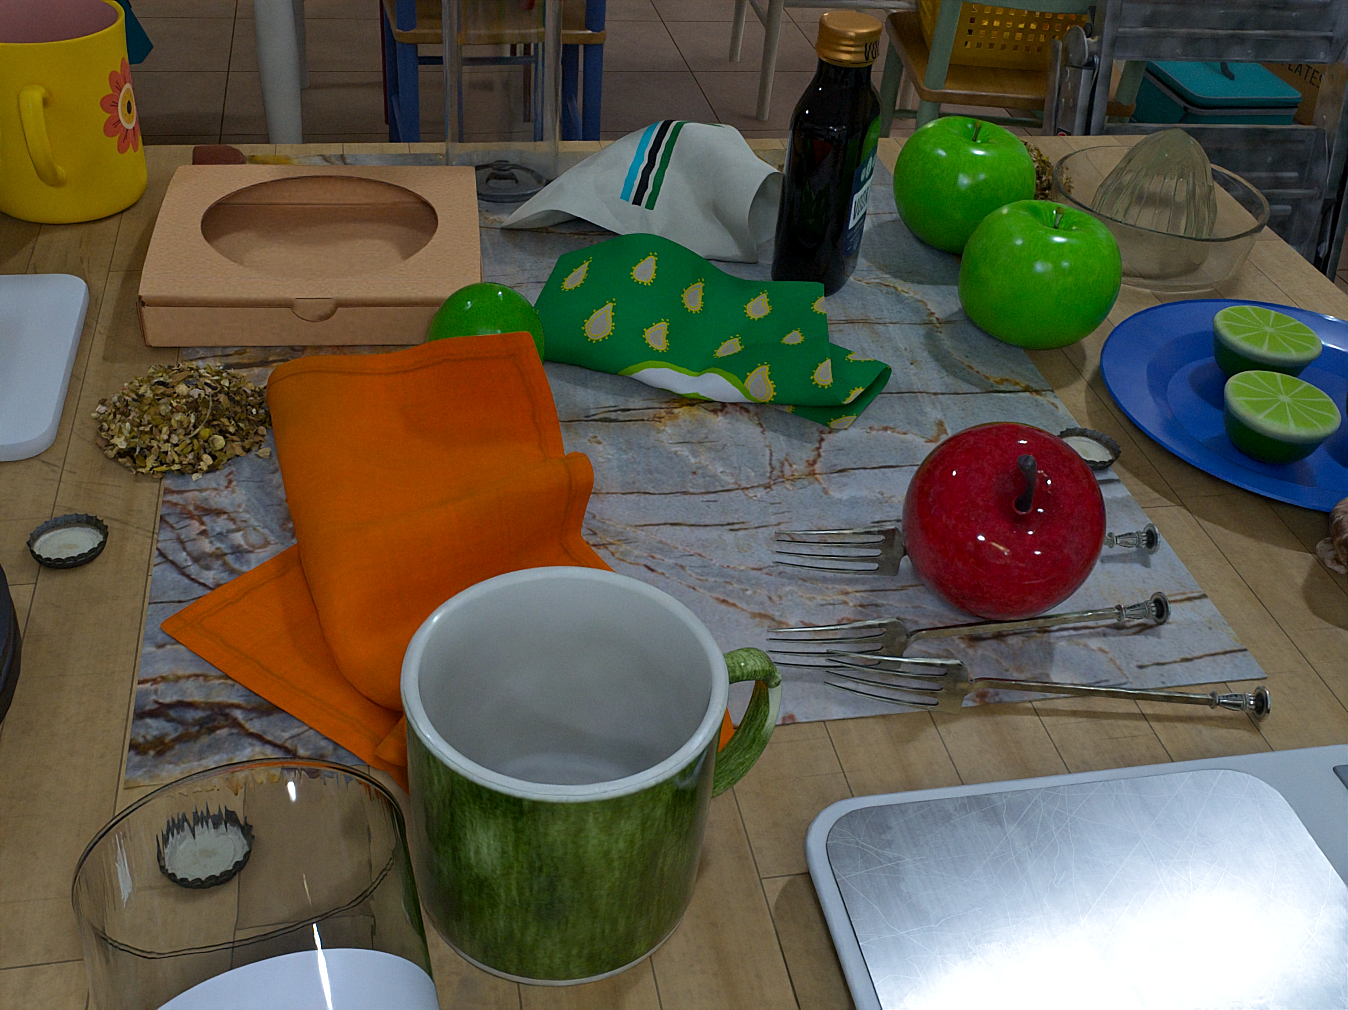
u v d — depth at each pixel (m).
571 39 2.422
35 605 0.524
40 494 0.576
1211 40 2.182
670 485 0.611
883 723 0.508
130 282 0.718
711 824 0.465
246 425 0.610
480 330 0.600
